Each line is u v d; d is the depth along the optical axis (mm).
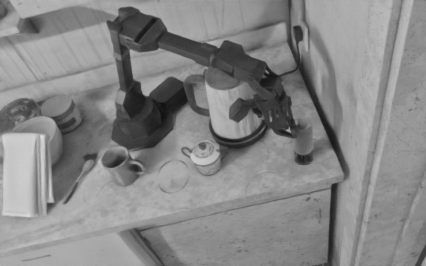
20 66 1346
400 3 532
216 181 1069
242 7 1299
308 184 1020
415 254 1193
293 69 1304
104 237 1130
